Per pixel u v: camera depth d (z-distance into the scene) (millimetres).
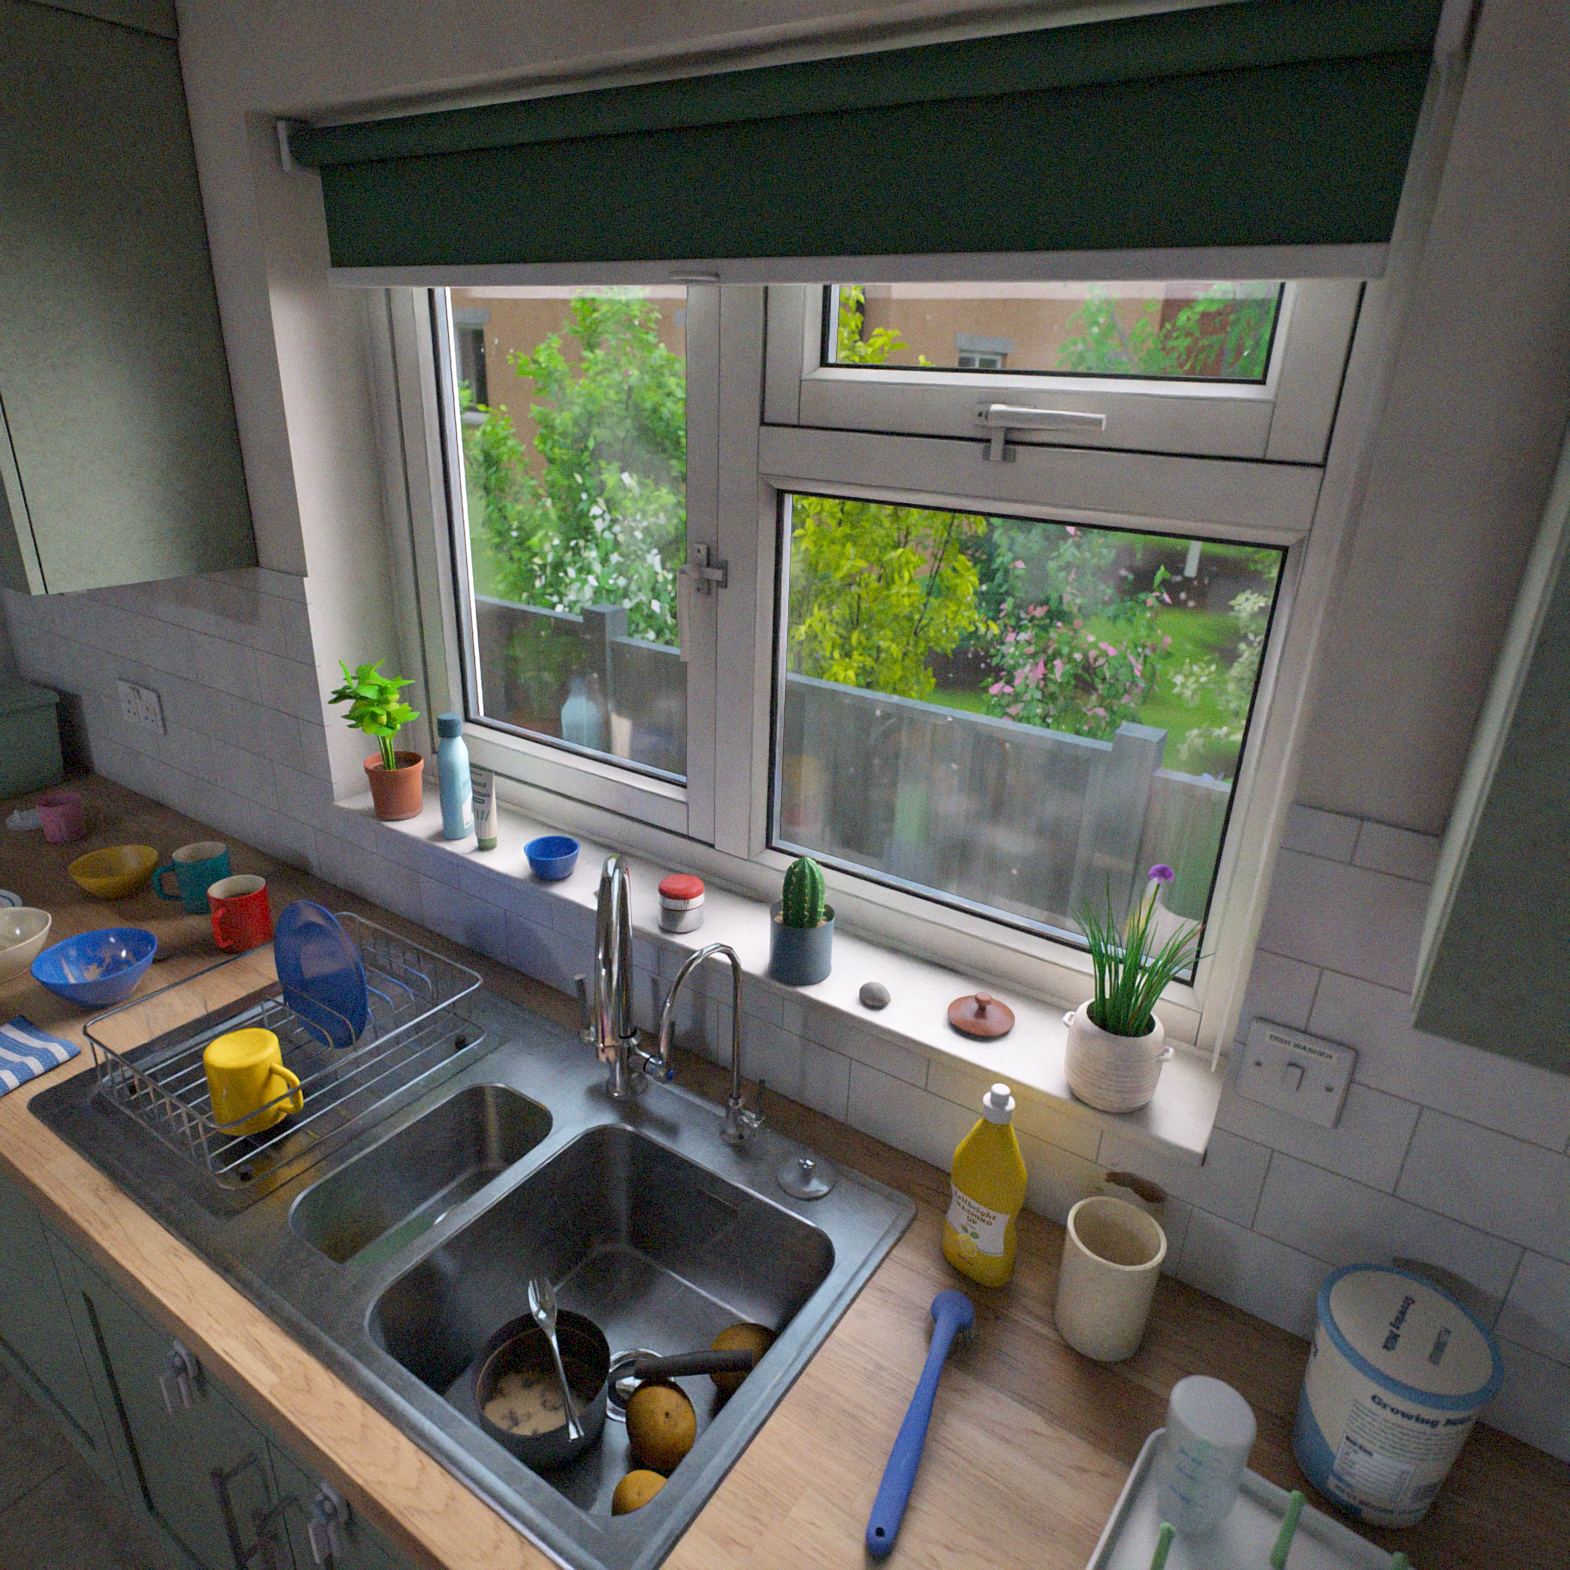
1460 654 774
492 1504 832
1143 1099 1042
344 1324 980
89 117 1312
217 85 1355
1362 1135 916
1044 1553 815
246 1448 1115
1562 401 698
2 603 2216
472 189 1272
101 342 1382
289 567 1592
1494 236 693
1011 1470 876
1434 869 820
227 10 1303
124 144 1351
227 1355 948
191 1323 978
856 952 1323
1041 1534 829
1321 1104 920
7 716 2020
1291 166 808
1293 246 817
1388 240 788
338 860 1756
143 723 1994
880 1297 1035
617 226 1171
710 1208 1202
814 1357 969
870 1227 1116
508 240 1264
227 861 1687
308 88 1265
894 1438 899
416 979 1524
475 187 1268
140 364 1428
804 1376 951
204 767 1926
